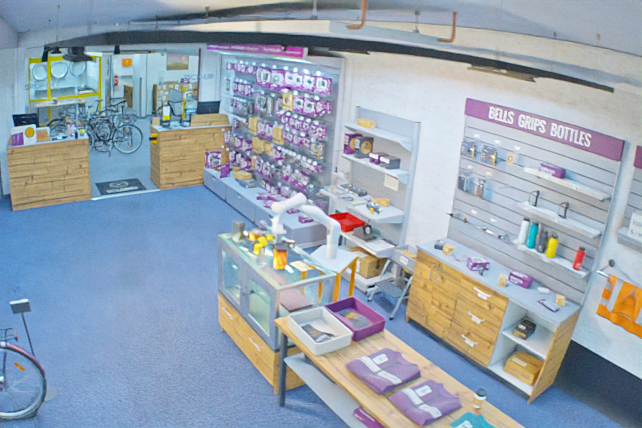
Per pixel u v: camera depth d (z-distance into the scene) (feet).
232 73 26.835
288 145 22.249
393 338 9.921
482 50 11.537
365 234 17.170
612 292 9.187
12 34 15.132
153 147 26.179
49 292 14.681
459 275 12.964
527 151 11.990
